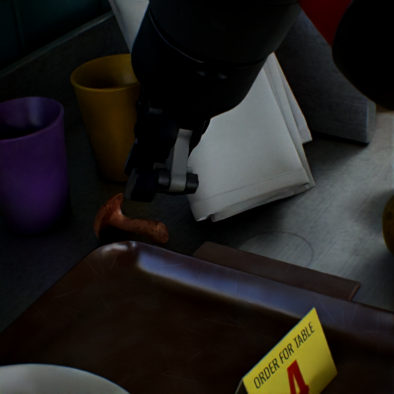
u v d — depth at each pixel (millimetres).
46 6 819
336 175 677
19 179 606
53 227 643
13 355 507
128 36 610
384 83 271
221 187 596
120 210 624
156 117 488
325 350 467
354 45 263
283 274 533
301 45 698
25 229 638
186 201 665
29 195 616
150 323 533
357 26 253
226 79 436
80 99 663
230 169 604
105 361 505
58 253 618
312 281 523
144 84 457
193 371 491
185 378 486
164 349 510
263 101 625
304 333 453
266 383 430
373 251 583
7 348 505
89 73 697
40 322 529
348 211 630
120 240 584
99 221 608
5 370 409
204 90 441
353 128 713
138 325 532
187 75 433
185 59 425
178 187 474
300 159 660
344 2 259
